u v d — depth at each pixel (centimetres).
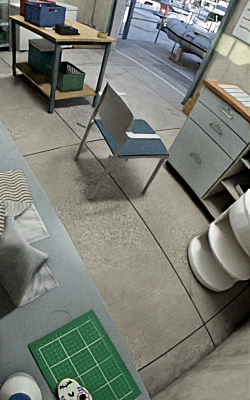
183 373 121.5
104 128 156.5
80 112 240.6
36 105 244.7
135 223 172.3
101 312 53.4
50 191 184.2
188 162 171.9
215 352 120.3
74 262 59.2
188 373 117.6
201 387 91.0
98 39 166.8
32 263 47.6
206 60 204.3
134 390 44.7
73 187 186.7
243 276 120.1
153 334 134.3
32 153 204.6
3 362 48.2
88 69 306.6
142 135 122.5
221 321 135.9
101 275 152.8
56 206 177.6
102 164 200.7
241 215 104.2
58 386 44.9
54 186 186.7
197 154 159.5
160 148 146.0
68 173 193.9
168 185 192.9
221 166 141.8
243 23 138.4
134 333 135.0
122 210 177.6
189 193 190.0
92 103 245.6
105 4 300.3
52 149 208.7
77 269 58.4
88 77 290.5
